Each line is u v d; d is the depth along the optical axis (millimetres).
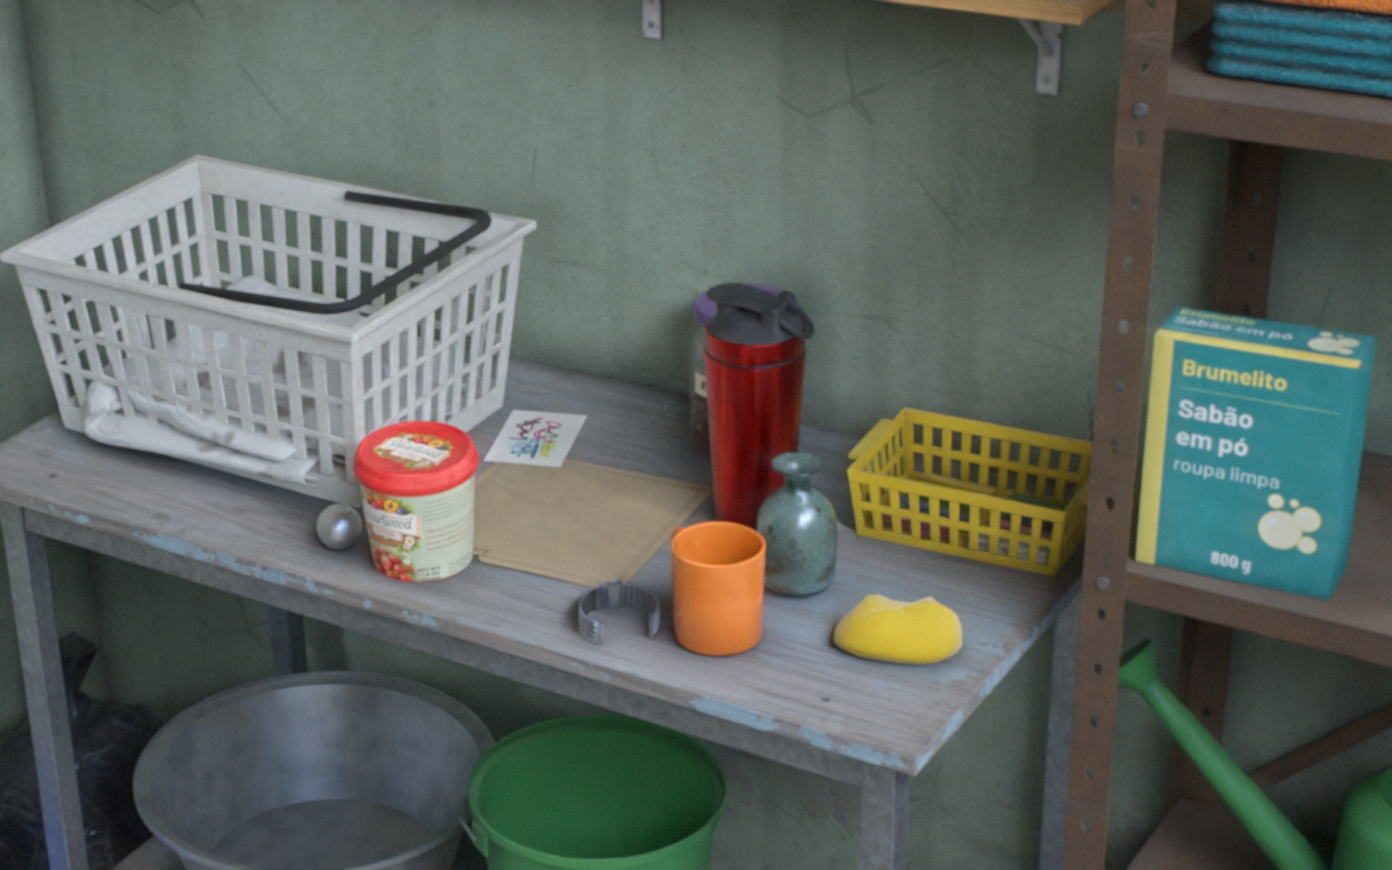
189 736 2971
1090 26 2282
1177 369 2038
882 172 2460
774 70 2483
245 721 3018
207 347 2520
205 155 2960
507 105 2683
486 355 2625
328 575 2400
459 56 2693
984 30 2341
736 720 2167
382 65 2757
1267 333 2024
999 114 2366
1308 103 1891
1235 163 2216
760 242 2571
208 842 2975
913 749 2086
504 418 2668
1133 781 2576
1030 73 2332
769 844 2889
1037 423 2473
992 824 2699
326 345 2421
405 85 2750
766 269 2580
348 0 2748
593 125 2630
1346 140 1868
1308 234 2245
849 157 2474
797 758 2190
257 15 2830
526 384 2737
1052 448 2404
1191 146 2273
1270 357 1994
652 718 2267
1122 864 2625
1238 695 2469
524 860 2560
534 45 2633
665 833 2747
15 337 3154
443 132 2746
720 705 2171
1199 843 2458
